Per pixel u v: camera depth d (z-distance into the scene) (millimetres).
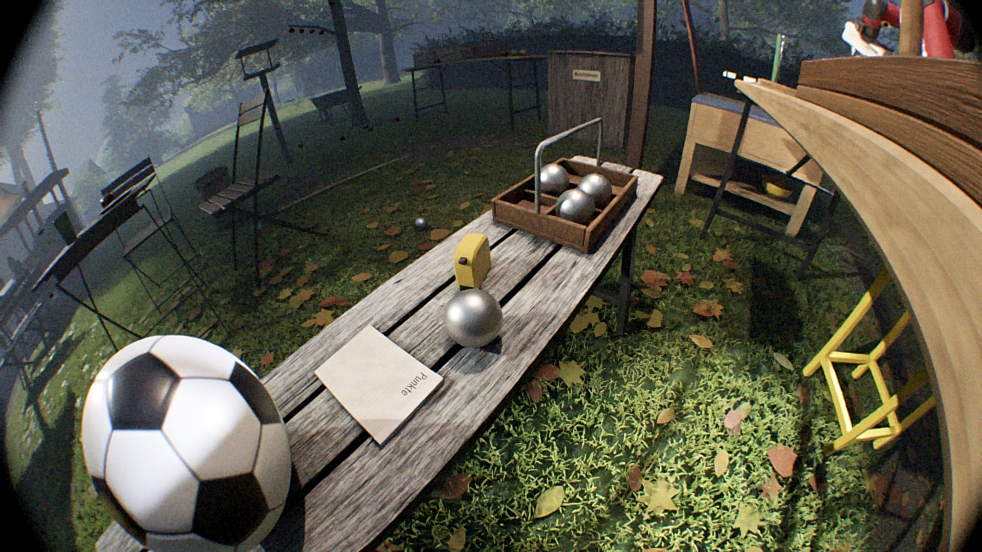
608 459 622
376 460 267
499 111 3634
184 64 5316
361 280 1168
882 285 376
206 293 1175
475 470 609
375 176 2081
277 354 891
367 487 244
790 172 774
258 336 962
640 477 558
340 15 2972
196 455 112
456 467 623
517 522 529
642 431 651
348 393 321
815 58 16552
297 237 1543
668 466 565
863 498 298
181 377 134
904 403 408
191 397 131
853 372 582
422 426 298
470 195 1722
